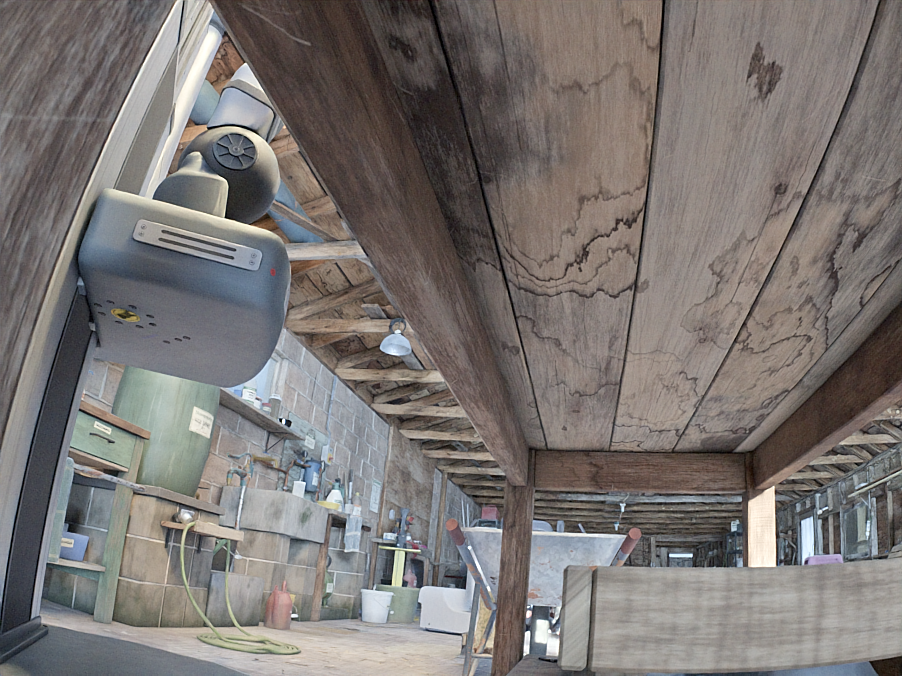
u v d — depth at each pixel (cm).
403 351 508.8
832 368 92.4
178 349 64.9
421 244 55.5
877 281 66.0
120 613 242.6
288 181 405.3
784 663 21.2
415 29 41.9
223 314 54.7
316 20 32.7
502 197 60.3
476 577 215.0
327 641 318.2
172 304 53.5
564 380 108.1
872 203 52.9
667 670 22.4
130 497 252.1
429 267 58.3
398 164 48.5
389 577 783.5
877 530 773.5
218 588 306.5
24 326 13.4
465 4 39.4
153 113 62.9
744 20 37.1
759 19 36.8
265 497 404.4
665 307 78.7
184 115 83.2
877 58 37.0
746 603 22.6
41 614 204.7
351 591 521.3
